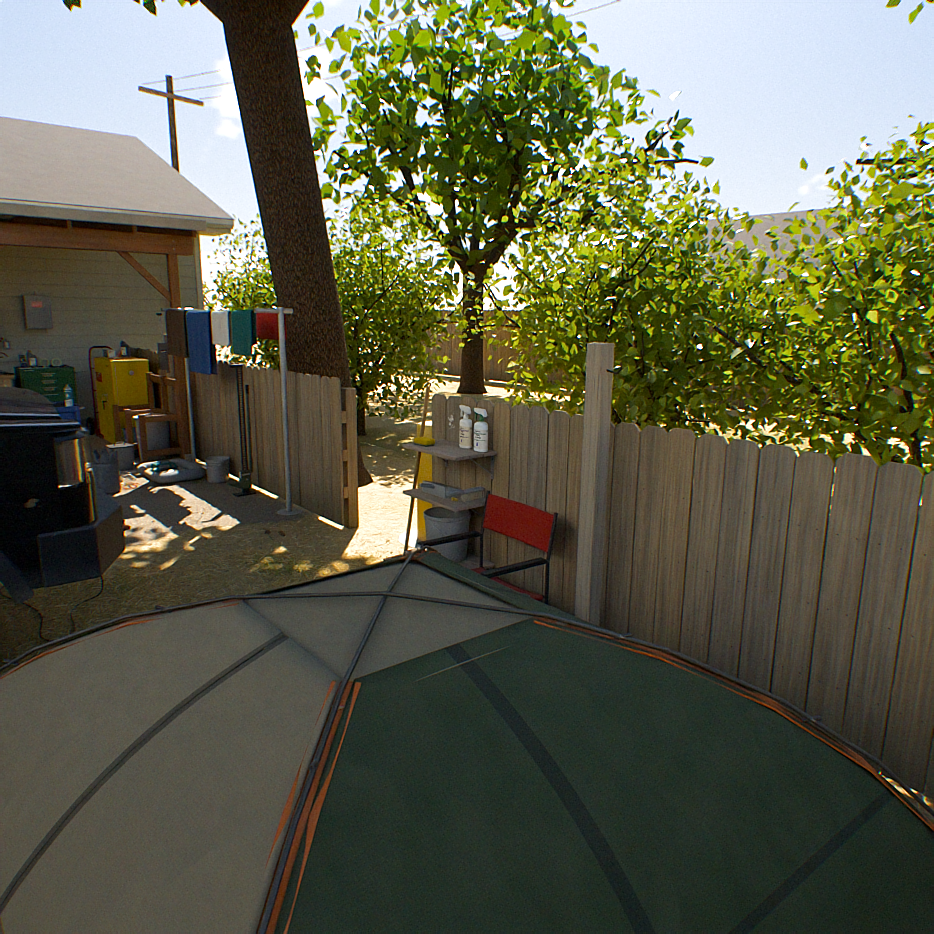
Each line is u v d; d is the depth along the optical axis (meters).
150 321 10.381
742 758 1.261
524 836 1.010
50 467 2.931
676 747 1.223
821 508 2.737
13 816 1.203
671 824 1.118
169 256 7.581
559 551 3.869
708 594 3.174
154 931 0.876
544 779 1.089
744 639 3.065
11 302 9.295
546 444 3.839
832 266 4.614
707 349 5.287
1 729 1.413
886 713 2.645
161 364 8.457
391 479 7.524
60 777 1.202
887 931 1.222
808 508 2.777
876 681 2.659
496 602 1.482
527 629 1.357
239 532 5.660
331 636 1.302
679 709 1.287
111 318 10.058
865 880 1.240
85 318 9.856
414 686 1.167
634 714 1.245
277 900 0.844
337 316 6.857
